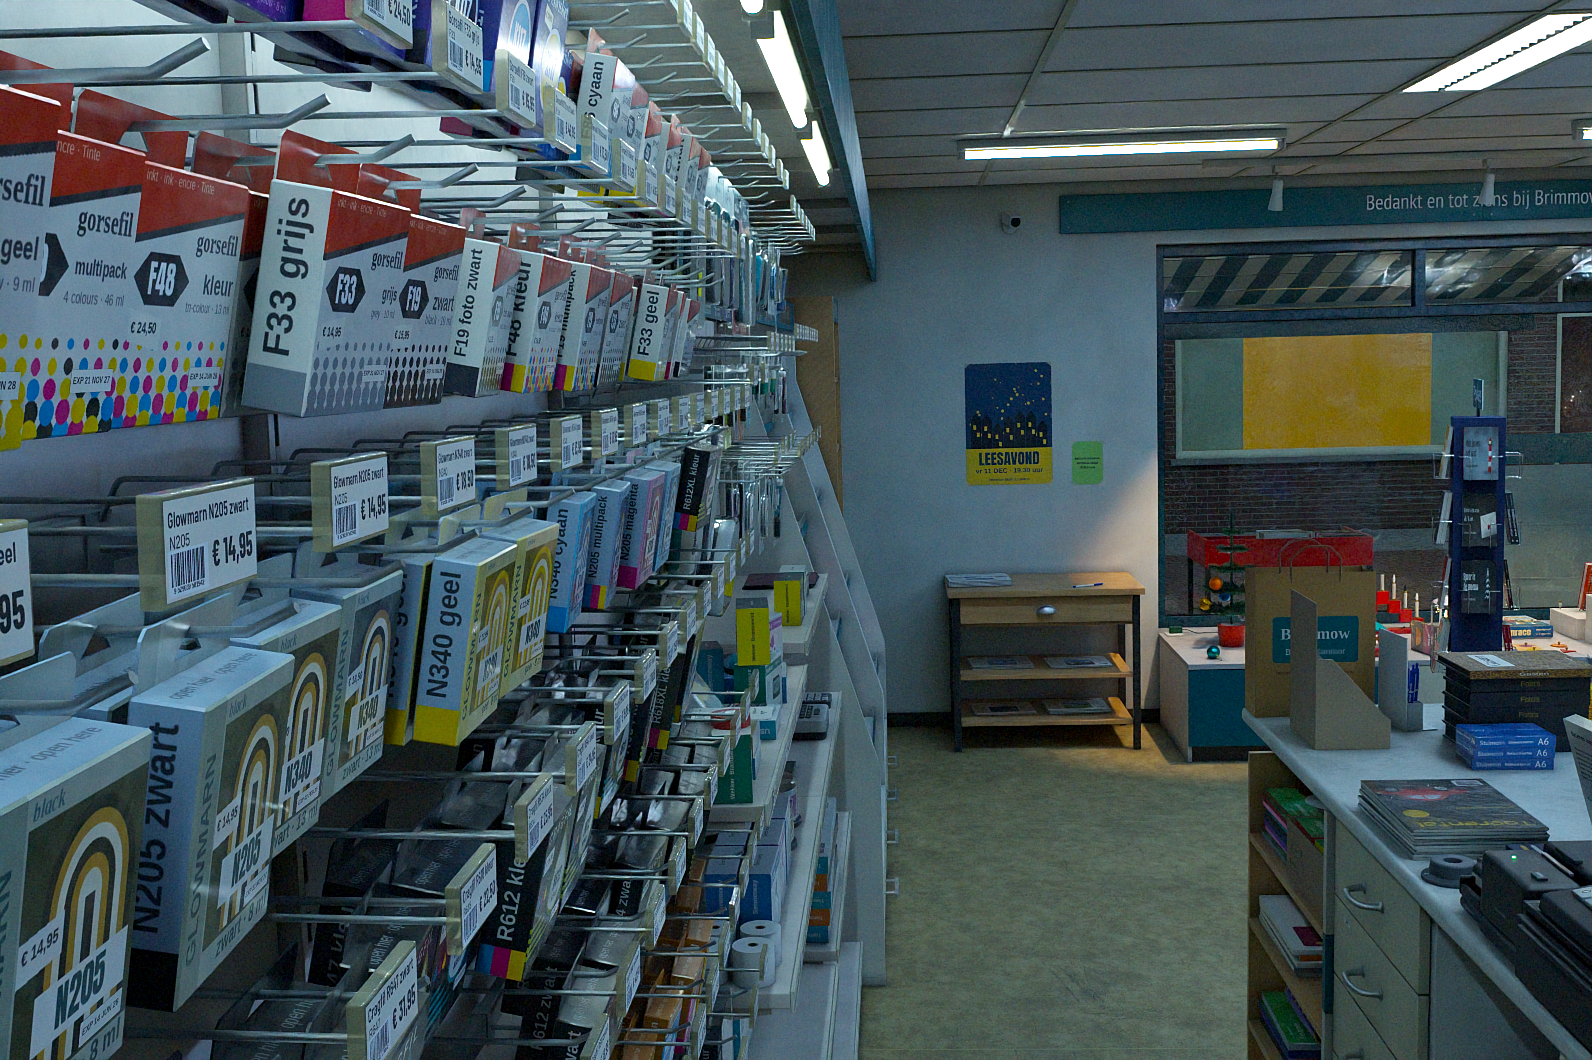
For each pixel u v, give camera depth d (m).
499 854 1.087
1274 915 3.363
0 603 0.350
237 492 0.478
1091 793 6.430
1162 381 7.577
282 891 1.212
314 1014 0.776
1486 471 5.201
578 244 1.332
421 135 1.639
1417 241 7.434
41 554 0.811
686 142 1.969
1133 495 7.515
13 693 0.479
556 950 1.389
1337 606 3.345
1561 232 7.338
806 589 3.751
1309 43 4.121
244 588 0.722
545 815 0.882
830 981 3.280
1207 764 6.821
